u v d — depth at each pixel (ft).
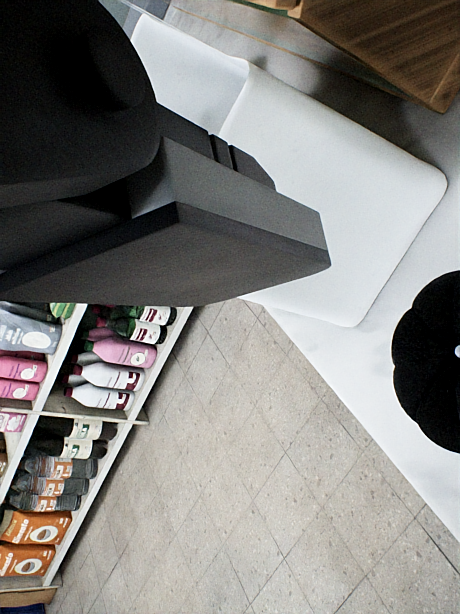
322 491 4.778
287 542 4.988
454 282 0.808
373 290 1.071
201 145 0.179
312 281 1.000
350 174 0.903
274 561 5.070
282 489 5.174
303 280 0.989
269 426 5.496
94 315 7.526
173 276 0.186
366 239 0.996
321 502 4.762
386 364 1.042
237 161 0.201
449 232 0.987
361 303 1.077
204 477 6.200
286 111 0.793
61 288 0.170
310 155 0.854
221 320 6.544
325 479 4.778
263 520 5.297
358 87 1.255
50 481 7.491
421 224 1.027
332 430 4.826
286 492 5.125
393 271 1.072
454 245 0.974
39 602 8.768
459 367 0.775
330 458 4.780
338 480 4.661
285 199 0.195
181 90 1.260
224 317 6.506
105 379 6.819
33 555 8.138
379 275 1.056
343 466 4.648
